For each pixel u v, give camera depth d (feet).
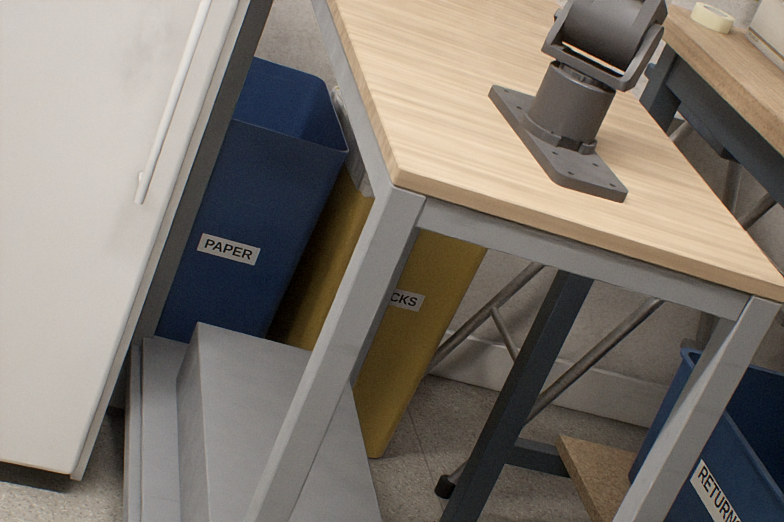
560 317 6.946
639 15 4.069
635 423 9.593
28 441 6.446
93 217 6.005
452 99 4.308
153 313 7.124
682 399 4.148
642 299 9.205
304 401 3.888
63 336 6.235
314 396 3.885
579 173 4.018
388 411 7.825
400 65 4.418
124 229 6.055
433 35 4.890
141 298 6.421
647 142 4.717
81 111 5.784
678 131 8.337
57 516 6.519
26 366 6.270
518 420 7.184
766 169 5.542
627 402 9.500
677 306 9.279
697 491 6.623
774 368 9.212
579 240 3.786
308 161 7.051
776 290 3.947
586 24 4.113
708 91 6.094
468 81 4.549
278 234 7.222
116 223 6.036
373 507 5.971
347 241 7.258
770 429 7.346
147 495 6.043
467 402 8.988
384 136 3.822
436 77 4.452
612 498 7.028
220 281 7.303
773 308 3.972
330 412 3.915
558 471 7.399
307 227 7.232
